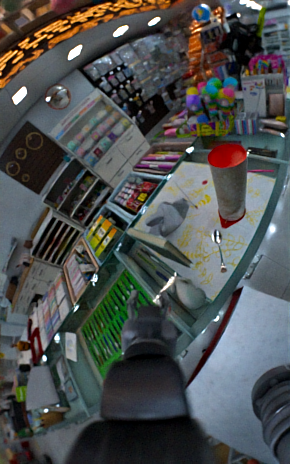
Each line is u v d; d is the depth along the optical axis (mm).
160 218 502
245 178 250
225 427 156
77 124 1761
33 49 378
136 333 104
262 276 843
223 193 300
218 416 194
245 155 210
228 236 382
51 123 1518
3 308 3859
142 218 643
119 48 1222
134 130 2079
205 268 383
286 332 237
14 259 1959
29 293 1914
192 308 328
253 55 360
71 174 2104
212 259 382
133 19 651
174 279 322
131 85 1862
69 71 1172
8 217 1673
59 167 1930
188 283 326
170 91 2350
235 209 333
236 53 414
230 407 198
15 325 2337
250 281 887
